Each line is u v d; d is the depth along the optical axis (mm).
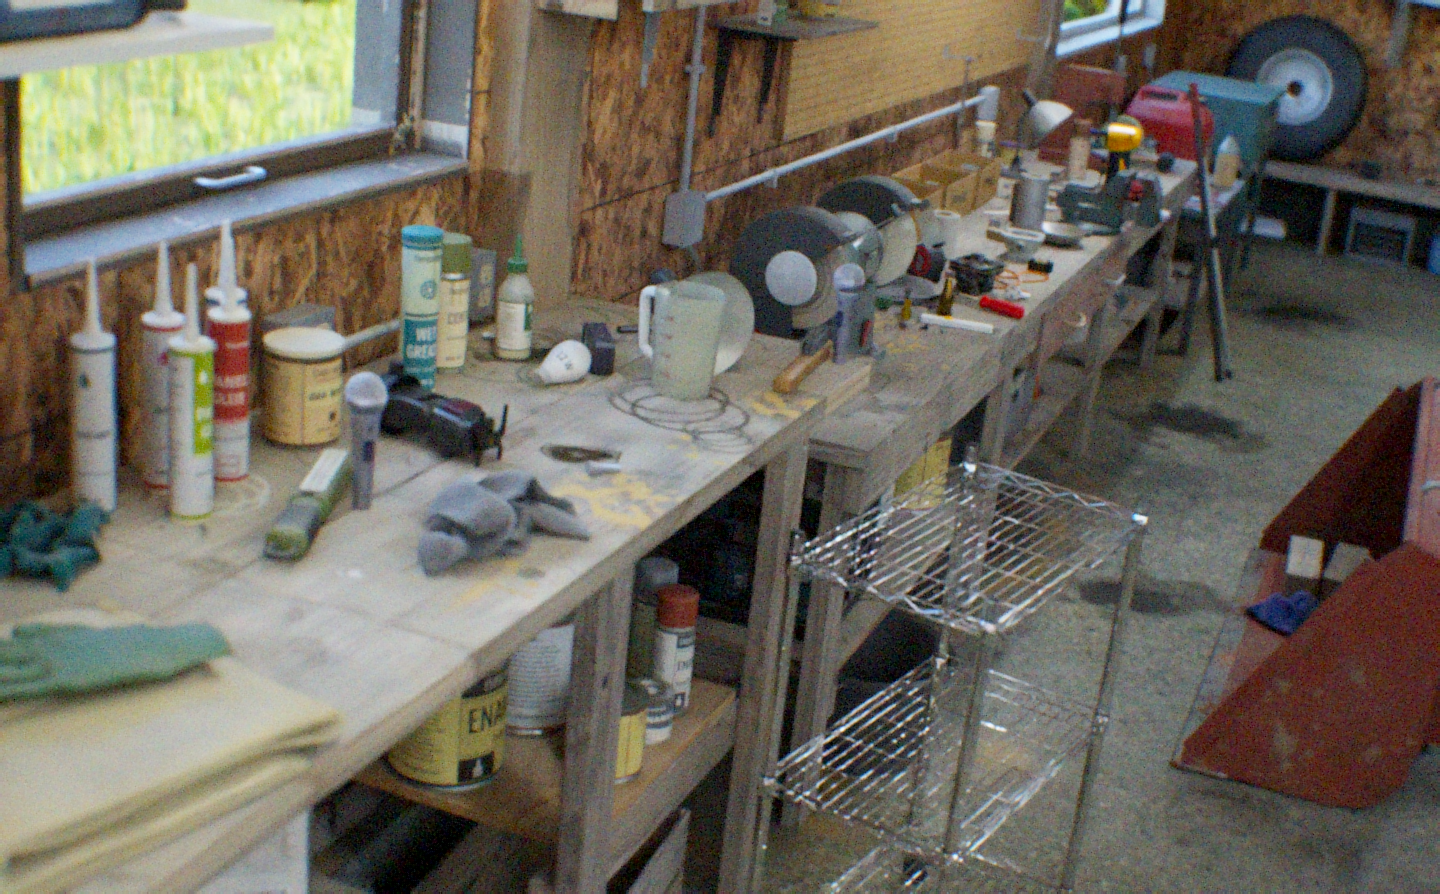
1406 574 3401
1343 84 9163
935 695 3055
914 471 4068
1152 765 3698
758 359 2865
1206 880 3287
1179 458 5664
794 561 2468
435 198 2719
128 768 1408
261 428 2326
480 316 2838
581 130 3128
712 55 3599
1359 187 8929
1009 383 4237
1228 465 5651
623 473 2312
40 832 1299
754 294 3251
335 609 1844
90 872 1344
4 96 1841
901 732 3476
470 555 1990
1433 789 3709
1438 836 3519
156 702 1516
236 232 2254
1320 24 9185
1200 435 5922
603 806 2324
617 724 2306
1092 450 5646
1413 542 3385
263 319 2365
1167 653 4239
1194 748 3661
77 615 1654
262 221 2301
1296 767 3595
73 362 1922
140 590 1833
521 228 2873
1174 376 6581
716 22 3525
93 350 1915
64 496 2042
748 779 2928
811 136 4269
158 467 2070
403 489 2178
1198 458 5686
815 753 3308
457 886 2779
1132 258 7036
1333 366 6986
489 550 1991
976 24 5371
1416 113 9294
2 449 1958
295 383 2232
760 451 2485
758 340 2970
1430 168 9344
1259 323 7530
